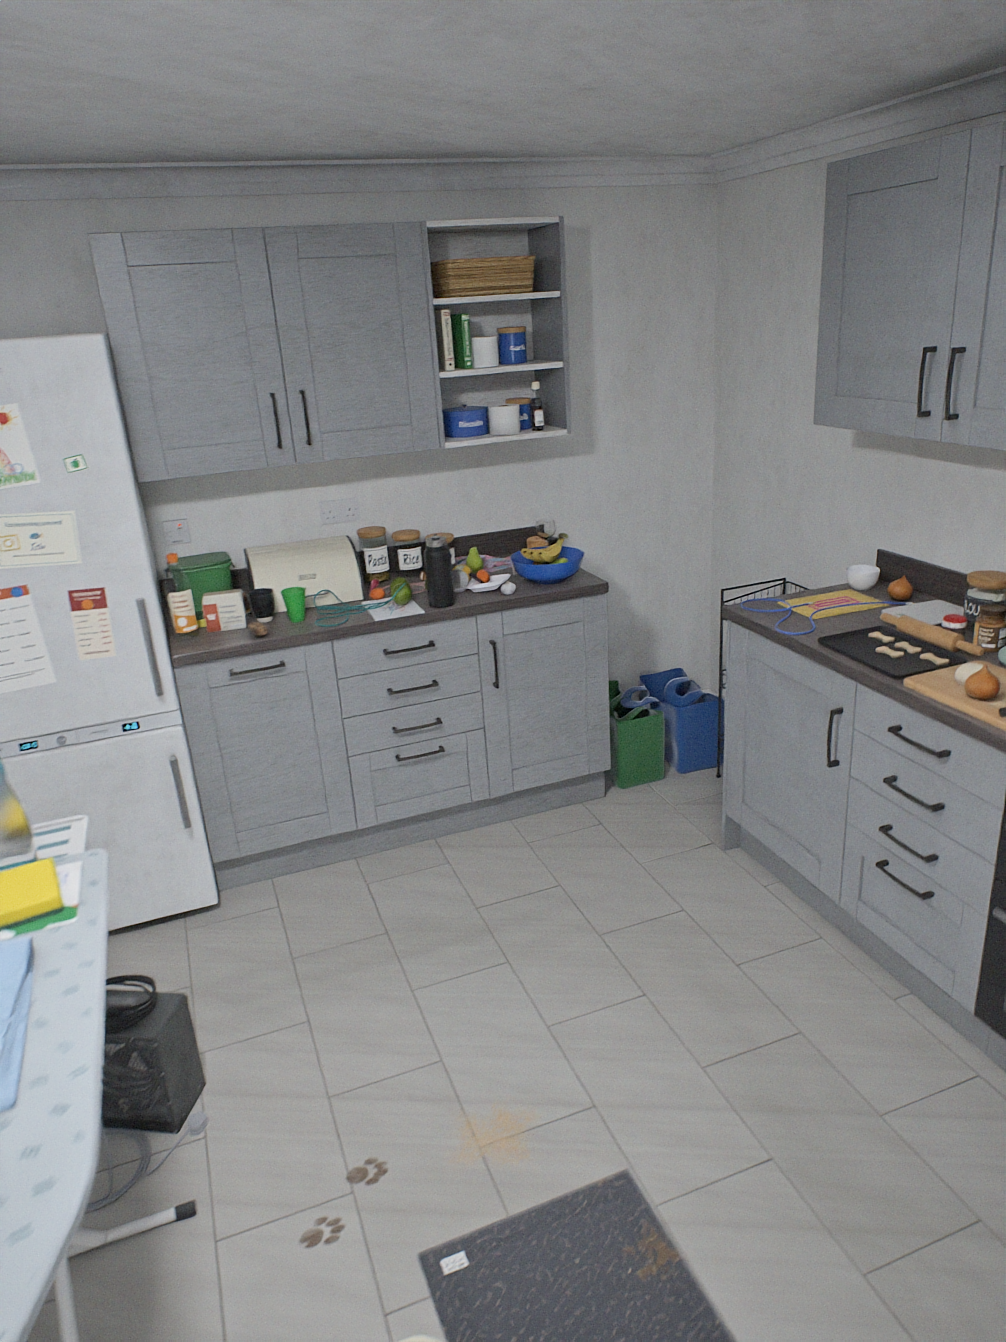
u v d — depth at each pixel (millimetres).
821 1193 2063
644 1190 2097
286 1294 1923
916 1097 2289
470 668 3304
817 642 2665
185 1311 1903
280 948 2984
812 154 3130
